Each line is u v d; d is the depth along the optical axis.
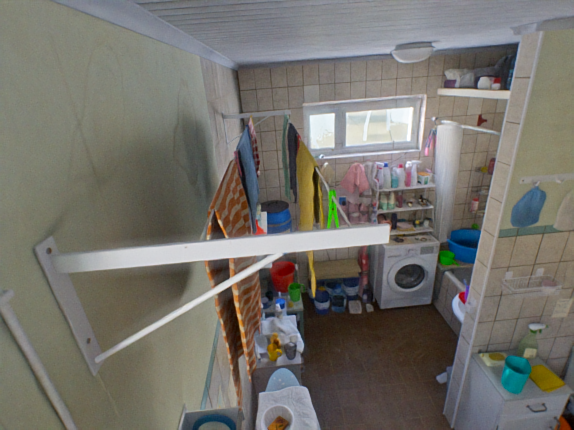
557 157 1.536
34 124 0.351
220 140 1.643
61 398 0.354
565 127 1.477
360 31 1.198
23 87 0.339
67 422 0.350
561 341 2.070
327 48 1.826
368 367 2.927
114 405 0.458
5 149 0.309
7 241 0.303
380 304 3.574
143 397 0.548
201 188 1.123
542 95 1.410
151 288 0.623
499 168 1.629
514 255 1.759
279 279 3.045
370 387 2.738
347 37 1.360
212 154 1.385
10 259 0.304
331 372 2.906
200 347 0.928
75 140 0.422
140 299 0.572
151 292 0.621
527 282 1.846
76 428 0.361
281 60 2.623
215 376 1.074
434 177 3.501
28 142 0.340
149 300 0.609
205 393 0.935
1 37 0.316
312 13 0.792
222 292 0.600
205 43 1.203
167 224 0.745
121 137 0.554
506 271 1.802
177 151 0.875
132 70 0.626
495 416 1.869
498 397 1.827
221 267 0.600
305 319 3.571
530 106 1.426
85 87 0.456
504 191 1.608
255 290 0.838
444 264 3.368
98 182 0.469
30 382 0.314
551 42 1.322
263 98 3.049
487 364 1.954
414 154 3.378
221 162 1.603
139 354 0.549
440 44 2.161
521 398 1.761
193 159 1.045
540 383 1.818
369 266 3.929
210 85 1.486
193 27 0.855
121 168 0.544
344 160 3.354
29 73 0.349
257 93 3.027
